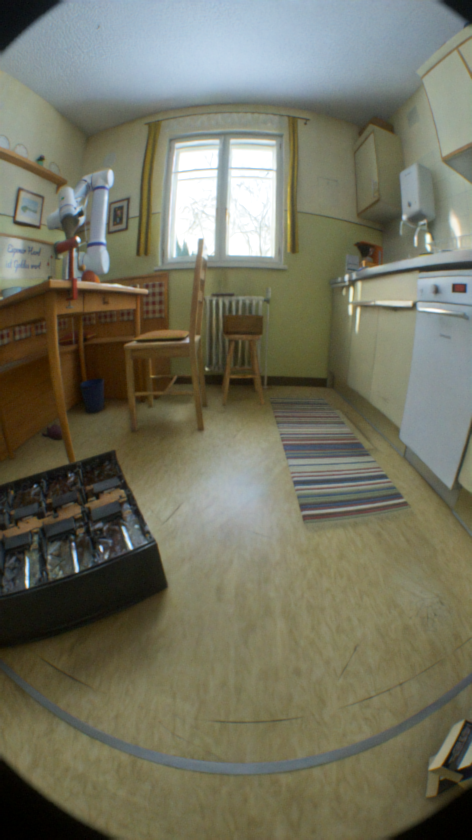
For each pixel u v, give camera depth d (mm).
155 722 244
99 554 467
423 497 873
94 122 1280
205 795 117
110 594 440
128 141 1567
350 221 1925
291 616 506
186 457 1173
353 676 343
